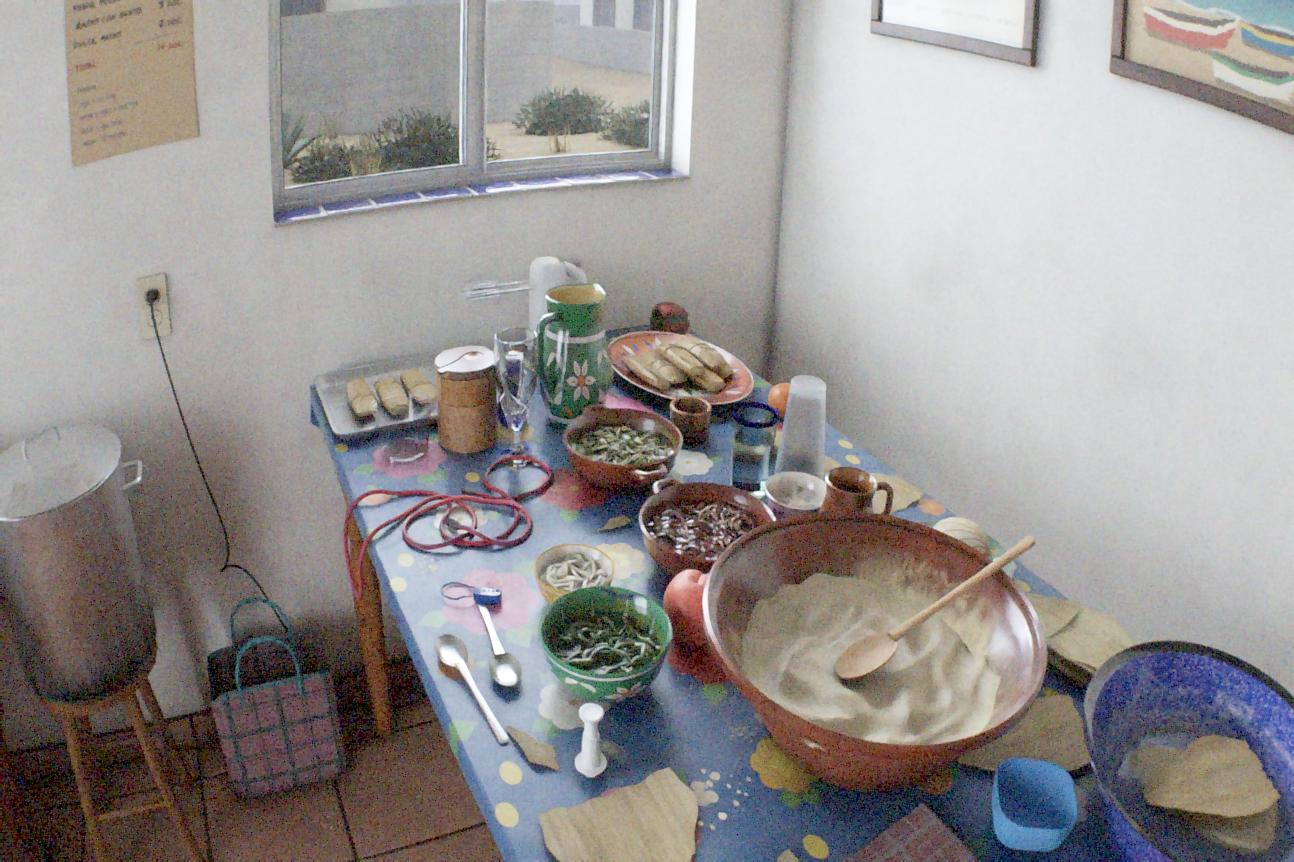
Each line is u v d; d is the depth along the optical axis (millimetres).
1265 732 841
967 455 1823
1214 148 1160
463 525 1314
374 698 1993
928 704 942
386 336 1867
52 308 1453
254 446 1790
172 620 1806
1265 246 1104
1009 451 1712
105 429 1448
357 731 2048
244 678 1873
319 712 1820
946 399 1858
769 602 1084
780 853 843
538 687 1047
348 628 2054
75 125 1363
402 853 1747
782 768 947
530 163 2018
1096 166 1399
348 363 1843
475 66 1847
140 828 1670
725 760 956
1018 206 1588
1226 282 1189
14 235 1360
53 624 1264
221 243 1612
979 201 1678
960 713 924
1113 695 905
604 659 1037
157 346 1606
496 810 878
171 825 1699
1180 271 1274
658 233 2120
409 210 1798
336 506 1937
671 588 1113
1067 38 1391
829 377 2213
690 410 1652
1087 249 1454
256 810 1787
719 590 1010
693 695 1048
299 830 1760
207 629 1860
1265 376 1143
